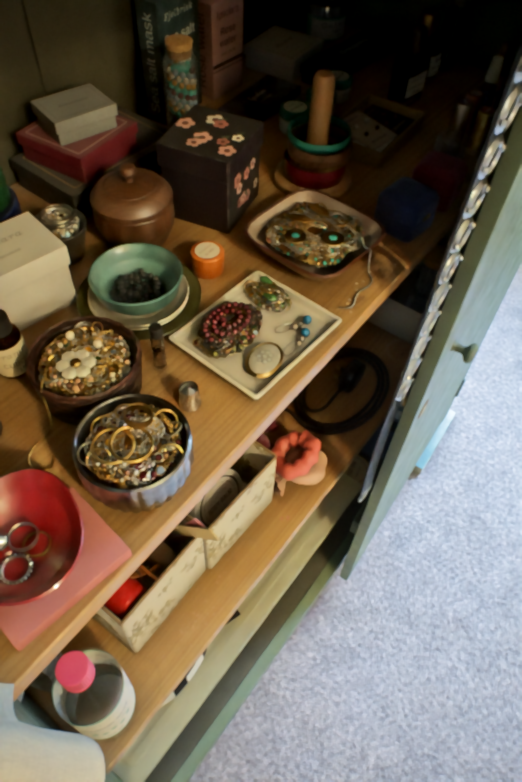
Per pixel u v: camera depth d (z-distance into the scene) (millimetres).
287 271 603
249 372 510
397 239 640
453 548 1287
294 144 648
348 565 1116
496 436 1470
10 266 496
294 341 539
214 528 721
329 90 611
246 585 793
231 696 1042
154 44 694
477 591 1231
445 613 1202
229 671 1065
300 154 646
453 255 520
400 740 1062
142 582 686
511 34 845
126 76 734
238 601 780
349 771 1031
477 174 446
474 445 1452
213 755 1039
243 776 1022
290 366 512
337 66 832
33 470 409
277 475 858
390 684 1118
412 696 1106
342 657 1144
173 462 423
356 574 1245
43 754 153
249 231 601
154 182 585
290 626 1117
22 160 648
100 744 676
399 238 635
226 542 793
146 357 527
